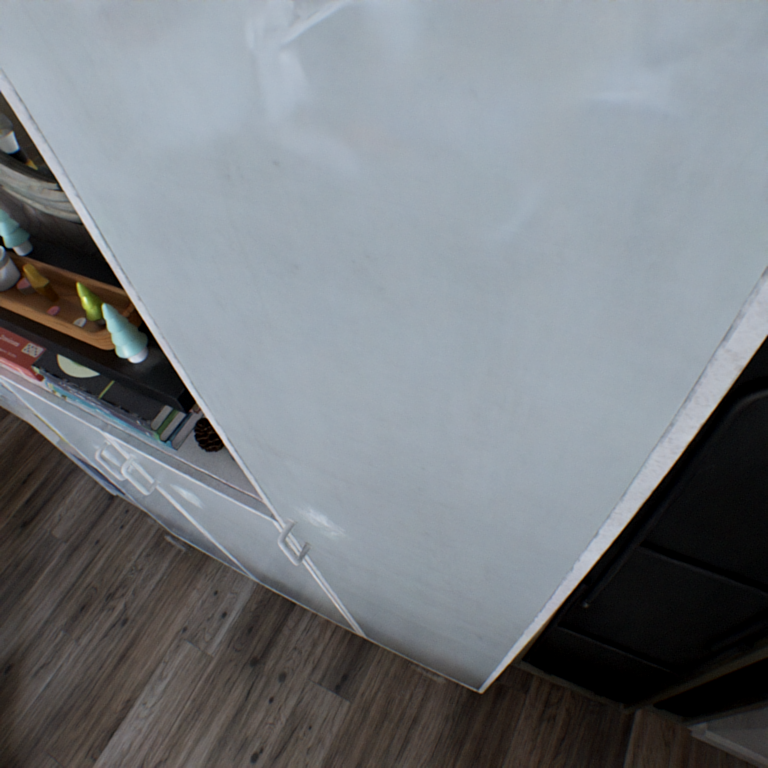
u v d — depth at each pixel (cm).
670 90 13.0
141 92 21.8
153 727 148.3
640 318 19.5
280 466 54.7
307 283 27.6
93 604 173.0
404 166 19.1
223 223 26.7
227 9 16.9
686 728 137.7
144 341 76.6
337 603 119.4
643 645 106.1
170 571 179.2
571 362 23.2
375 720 146.6
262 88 19.0
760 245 15.1
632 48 12.7
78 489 202.2
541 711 144.4
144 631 166.6
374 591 86.5
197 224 27.8
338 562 80.5
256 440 51.7
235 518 92.6
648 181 15.3
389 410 34.3
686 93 12.9
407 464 39.6
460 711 146.4
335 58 16.7
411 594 75.4
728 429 53.2
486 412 29.4
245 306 32.3
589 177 16.1
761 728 106.8
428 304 24.6
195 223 27.8
